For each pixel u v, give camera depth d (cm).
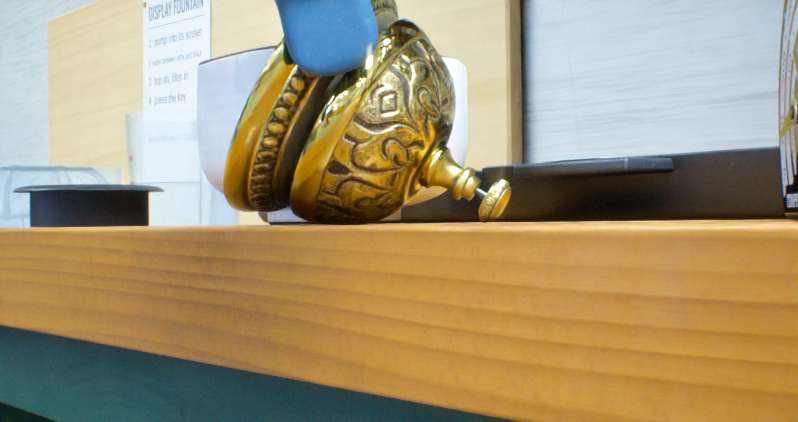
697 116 98.1
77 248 42.5
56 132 205.3
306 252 30.4
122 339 39.5
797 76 30.8
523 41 114.8
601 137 106.7
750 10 93.9
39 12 217.8
